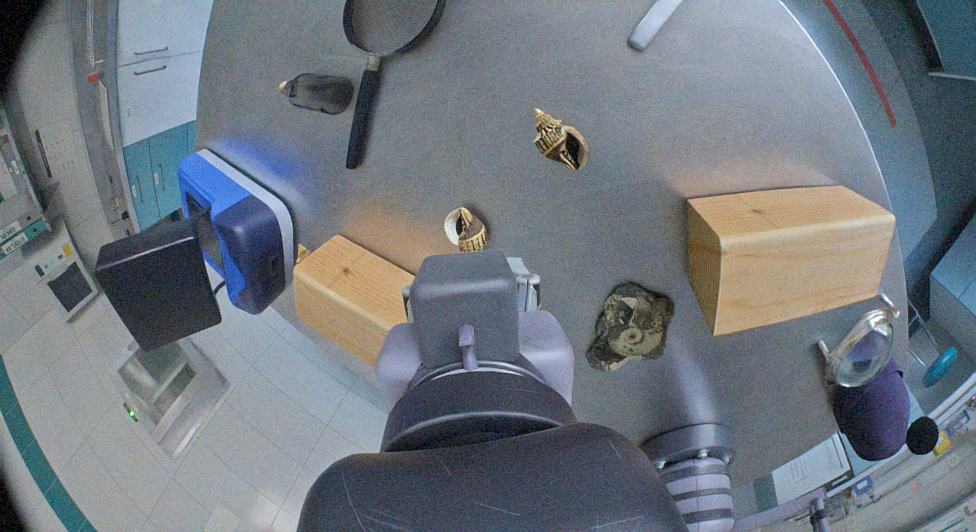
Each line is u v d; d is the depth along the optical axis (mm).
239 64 213
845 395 285
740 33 138
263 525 763
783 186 199
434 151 262
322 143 273
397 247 332
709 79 173
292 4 171
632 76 191
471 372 56
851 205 136
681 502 330
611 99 207
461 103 232
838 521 711
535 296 138
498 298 62
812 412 356
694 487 338
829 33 420
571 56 193
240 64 213
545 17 176
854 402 256
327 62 217
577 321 338
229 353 1213
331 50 209
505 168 260
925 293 706
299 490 1028
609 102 209
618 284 301
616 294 300
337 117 253
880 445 177
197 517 533
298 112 253
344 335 303
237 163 307
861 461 667
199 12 403
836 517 758
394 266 342
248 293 313
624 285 301
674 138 211
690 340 321
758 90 161
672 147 216
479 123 240
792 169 187
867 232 118
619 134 222
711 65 165
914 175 488
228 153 299
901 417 158
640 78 190
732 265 171
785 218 158
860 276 137
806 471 994
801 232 143
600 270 297
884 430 178
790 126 166
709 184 224
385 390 71
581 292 316
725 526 271
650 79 189
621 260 286
